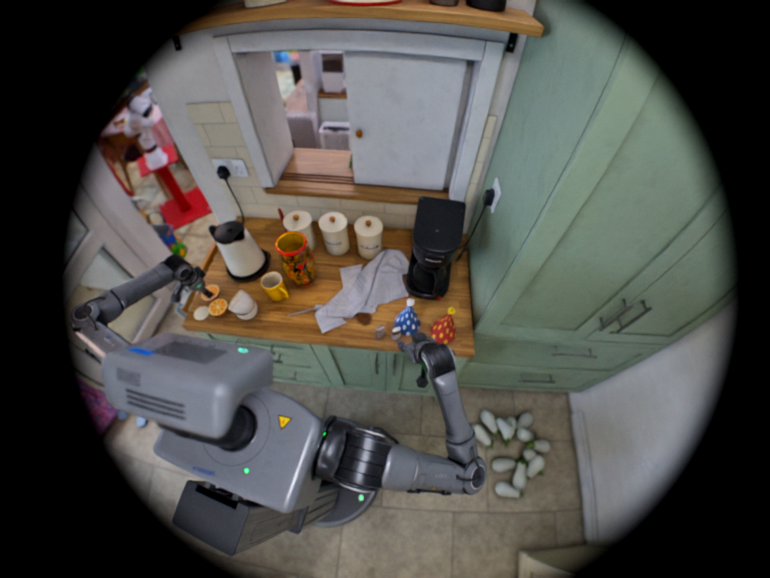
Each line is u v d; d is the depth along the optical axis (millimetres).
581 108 484
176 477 1501
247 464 458
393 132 1088
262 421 499
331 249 1279
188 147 1111
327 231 1184
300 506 477
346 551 1382
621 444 1344
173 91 911
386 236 1389
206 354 361
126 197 1693
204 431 300
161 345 362
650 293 834
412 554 1389
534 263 764
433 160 1175
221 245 1057
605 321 993
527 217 715
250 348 402
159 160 2174
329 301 1165
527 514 1506
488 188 1093
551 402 1870
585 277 809
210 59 830
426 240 969
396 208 1319
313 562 1339
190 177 2994
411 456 572
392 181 1274
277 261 1278
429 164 1191
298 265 1057
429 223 1013
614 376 1482
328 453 508
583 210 615
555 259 756
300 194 1265
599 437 1524
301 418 506
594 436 1569
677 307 901
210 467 449
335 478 512
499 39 761
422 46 787
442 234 987
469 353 1083
